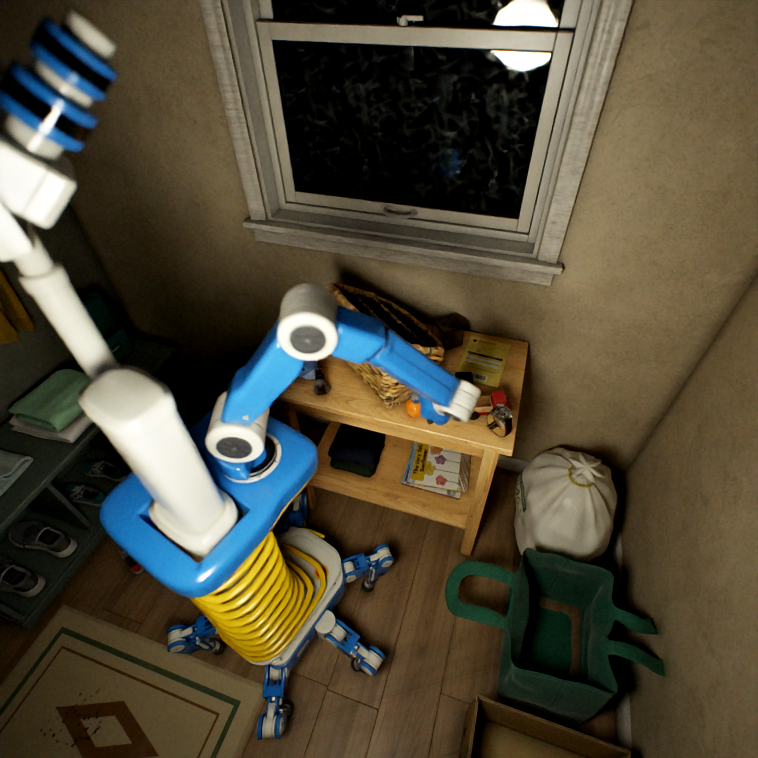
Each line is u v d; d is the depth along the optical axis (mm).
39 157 545
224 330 2014
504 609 1635
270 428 1054
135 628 1607
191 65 1259
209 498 826
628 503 1737
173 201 1606
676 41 924
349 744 1371
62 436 1595
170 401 663
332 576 1439
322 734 1389
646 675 1301
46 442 1620
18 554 1734
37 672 1511
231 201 1530
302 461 992
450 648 1549
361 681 1485
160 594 1689
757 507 972
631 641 1448
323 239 1475
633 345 1434
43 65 505
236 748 1364
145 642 1571
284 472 969
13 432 1655
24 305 1687
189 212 1618
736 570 997
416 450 1872
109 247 1874
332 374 1432
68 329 690
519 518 1718
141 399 655
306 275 1651
